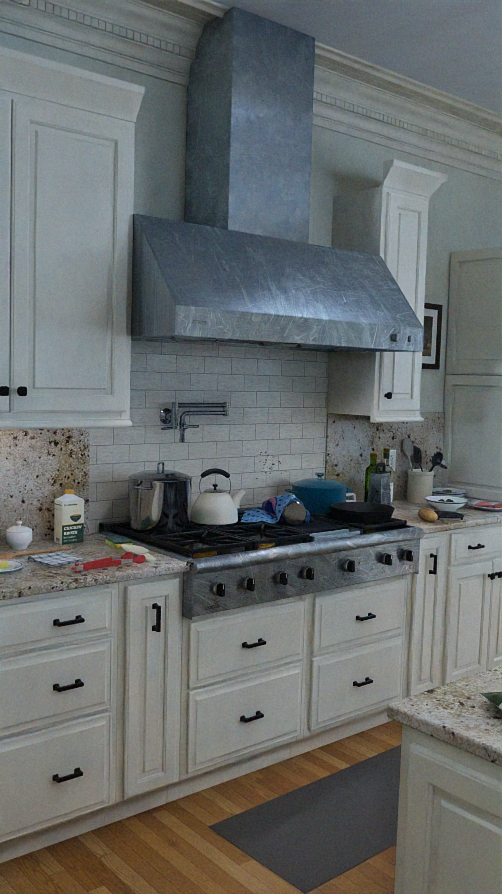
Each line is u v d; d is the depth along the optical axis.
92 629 2.635
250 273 3.127
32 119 2.664
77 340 2.836
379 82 3.922
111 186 2.878
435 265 4.558
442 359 4.666
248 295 3.036
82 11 3.040
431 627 3.788
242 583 2.958
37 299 2.730
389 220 3.789
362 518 3.509
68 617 2.576
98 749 2.686
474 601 3.974
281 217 3.415
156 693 2.818
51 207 2.734
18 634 2.473
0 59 2.556
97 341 2.885
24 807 2.532
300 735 3.313
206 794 3.076
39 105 2.697
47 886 2.491
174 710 2.871
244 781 3.185
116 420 2.979
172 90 3.388
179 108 3.417
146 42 3.227
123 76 3.239
